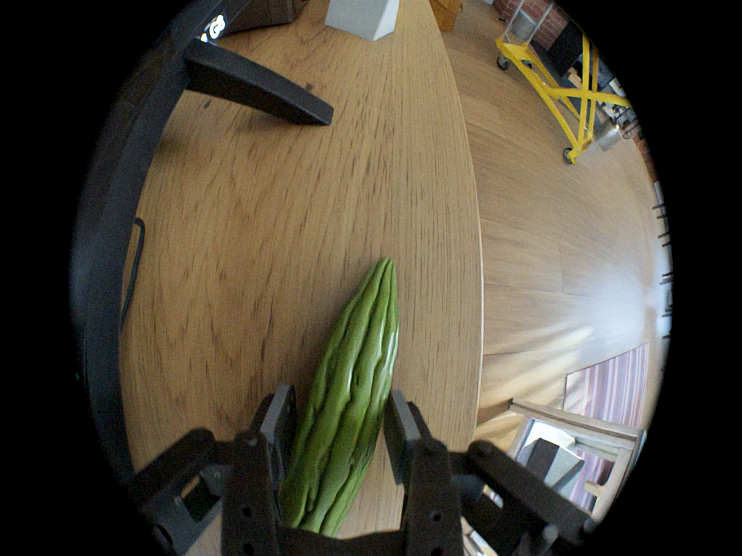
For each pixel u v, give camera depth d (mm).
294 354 120
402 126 146
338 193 133
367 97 146
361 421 86
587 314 768
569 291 760
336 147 137
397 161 141
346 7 138
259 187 129
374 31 150
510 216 753
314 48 151
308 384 118
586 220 850
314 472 78
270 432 68
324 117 135
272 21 144
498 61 897
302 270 126
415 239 135
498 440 643
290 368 118
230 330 116
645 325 917
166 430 99
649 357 902
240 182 128
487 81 873
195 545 83
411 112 149
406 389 124
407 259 133
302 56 148
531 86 960
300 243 127
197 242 119
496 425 649
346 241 130
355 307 102
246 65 90
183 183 122
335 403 85
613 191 1001
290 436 89
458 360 129
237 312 118
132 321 104
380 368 95
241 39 147
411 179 140
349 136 140
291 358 119
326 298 125
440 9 767
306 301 124
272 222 127
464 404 126
